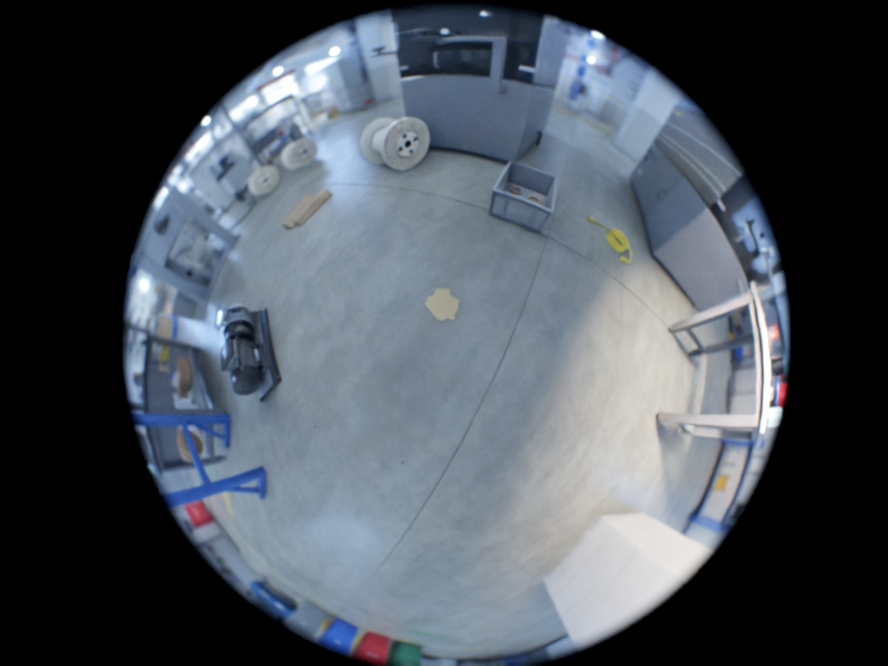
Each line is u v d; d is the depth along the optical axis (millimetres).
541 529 533
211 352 712
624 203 952
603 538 378
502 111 557
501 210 793
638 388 660
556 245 811
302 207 902
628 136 1031
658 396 642
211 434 403
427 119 738
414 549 517
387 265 789
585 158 1103
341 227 856
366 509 567
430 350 712
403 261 792
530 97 394
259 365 618
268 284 802
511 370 694
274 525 449
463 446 639
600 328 724
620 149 1418
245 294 800
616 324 728
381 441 641
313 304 760
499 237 815
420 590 414
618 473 571
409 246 808
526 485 596
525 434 644
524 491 590
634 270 798
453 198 877
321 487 579
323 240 842
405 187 911
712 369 634
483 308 743
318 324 739
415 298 754
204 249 616
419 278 772
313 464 604
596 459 602
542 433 642
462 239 813
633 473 559
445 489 600
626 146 1262
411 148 822
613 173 1084
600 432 629
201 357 701
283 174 1211
